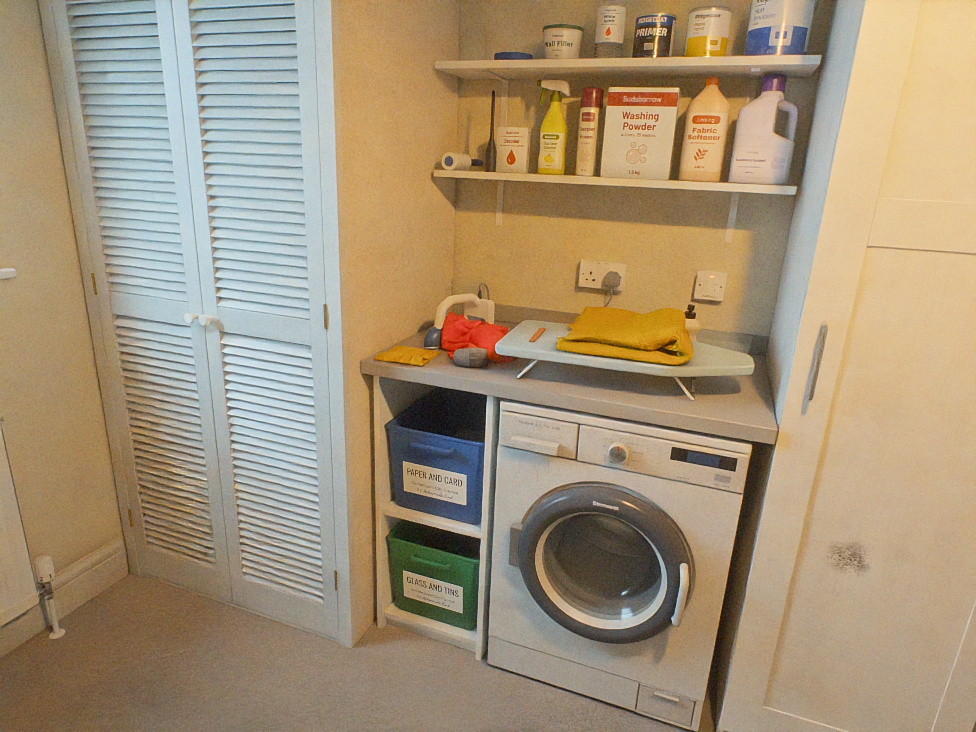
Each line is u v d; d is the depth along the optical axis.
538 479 1.597
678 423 1.415
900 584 1.357
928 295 1.192
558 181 1.761
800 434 1.341
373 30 1.517
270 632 1.936
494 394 1.564
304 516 1.823
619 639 1.587
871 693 1.448
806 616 1.453
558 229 2.024
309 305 1.604
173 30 1.516
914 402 1.251
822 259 1.235
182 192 1.642
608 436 1.491
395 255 1.783
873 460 1.308
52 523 1.897
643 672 1.644
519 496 1.631
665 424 1.427
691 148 1.684
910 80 1.112
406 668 1.821
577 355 1.483
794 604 1.455
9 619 1.725
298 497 1.814
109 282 1.842
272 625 1.965
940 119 1.112
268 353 1.704
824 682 1.482
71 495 1.942
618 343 1.454
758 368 1.765
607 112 1.703
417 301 1.958
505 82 1.950
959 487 1.264
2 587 1.695
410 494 1.827
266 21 1.440
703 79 1.759
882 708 1.449
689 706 1.624
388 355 1.686
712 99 1.639
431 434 1.725
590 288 2.039
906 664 1.401
